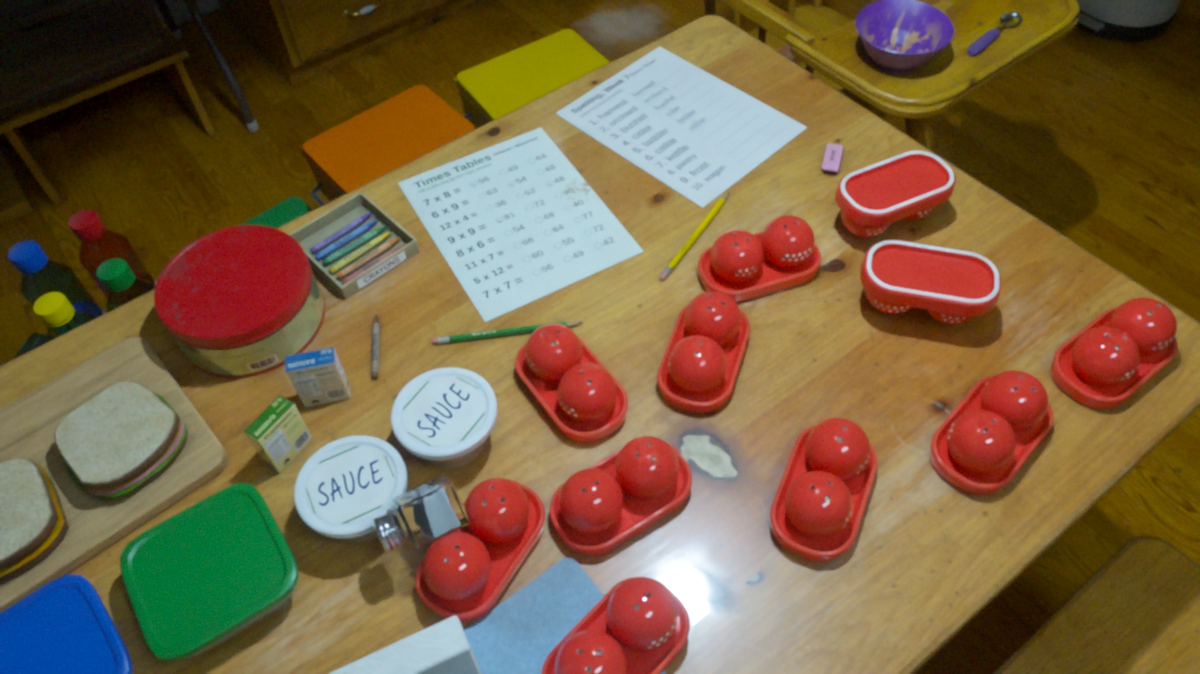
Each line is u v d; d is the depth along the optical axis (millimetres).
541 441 952
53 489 904
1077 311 1029
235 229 1061
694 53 1360
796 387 981
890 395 970
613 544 859
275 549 844
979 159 2284
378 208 1149
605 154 1228
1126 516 1675
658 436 950
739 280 1042
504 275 1098
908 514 884
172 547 850
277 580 825
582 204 1169
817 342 1017
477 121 1533
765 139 1232
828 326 1031
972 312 966
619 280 1087
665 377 980
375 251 1116
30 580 862
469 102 1518
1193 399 951
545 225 1148
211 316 980
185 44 2742
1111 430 932
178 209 2293
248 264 1026
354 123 1455
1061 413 947
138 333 1067
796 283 1064
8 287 2150
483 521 835
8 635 804
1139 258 2060
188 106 2499
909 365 993
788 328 1031
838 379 985
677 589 847
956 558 854
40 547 864
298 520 907
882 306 1010
